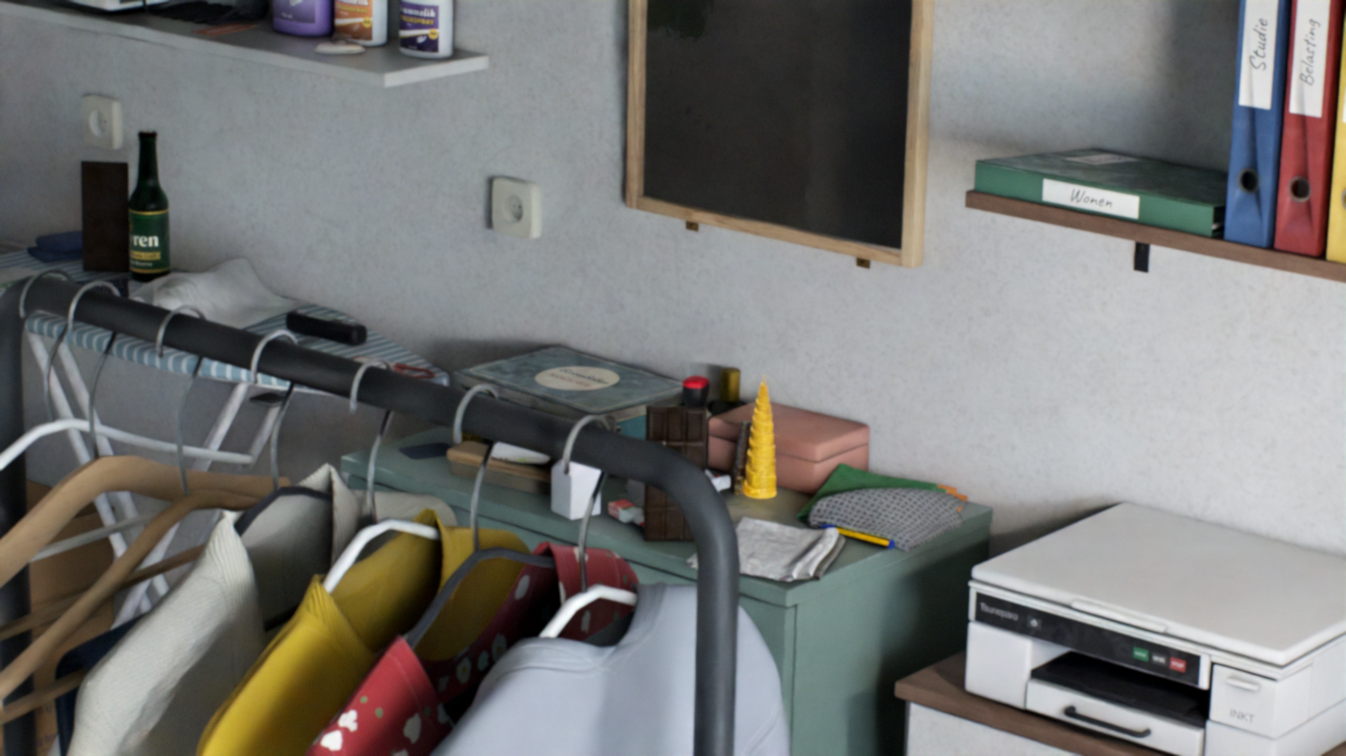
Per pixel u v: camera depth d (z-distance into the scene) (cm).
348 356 441.7
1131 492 390.6
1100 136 383.1
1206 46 371.0
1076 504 396.4
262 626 204.6
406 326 468.3
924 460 410.6
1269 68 336.4
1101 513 382.9
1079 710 356.6
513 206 448.9
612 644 195.1
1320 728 349.1
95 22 467.8
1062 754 358.6
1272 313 372.5
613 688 192.2
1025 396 398.2
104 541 516.8
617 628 196.4
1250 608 351.8
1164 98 376.2
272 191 481.4
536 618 208.4
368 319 473.3
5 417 224.0
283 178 479.2
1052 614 357.1
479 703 182.2
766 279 421.7
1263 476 377.8
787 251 418.4
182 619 197.4
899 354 409.8
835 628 381.5
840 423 412.6
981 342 400.9
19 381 224.0
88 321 215.3
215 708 200.9
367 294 472.3
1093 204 354.4
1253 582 360.1
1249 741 343.2
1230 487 381.1
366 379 198.4
